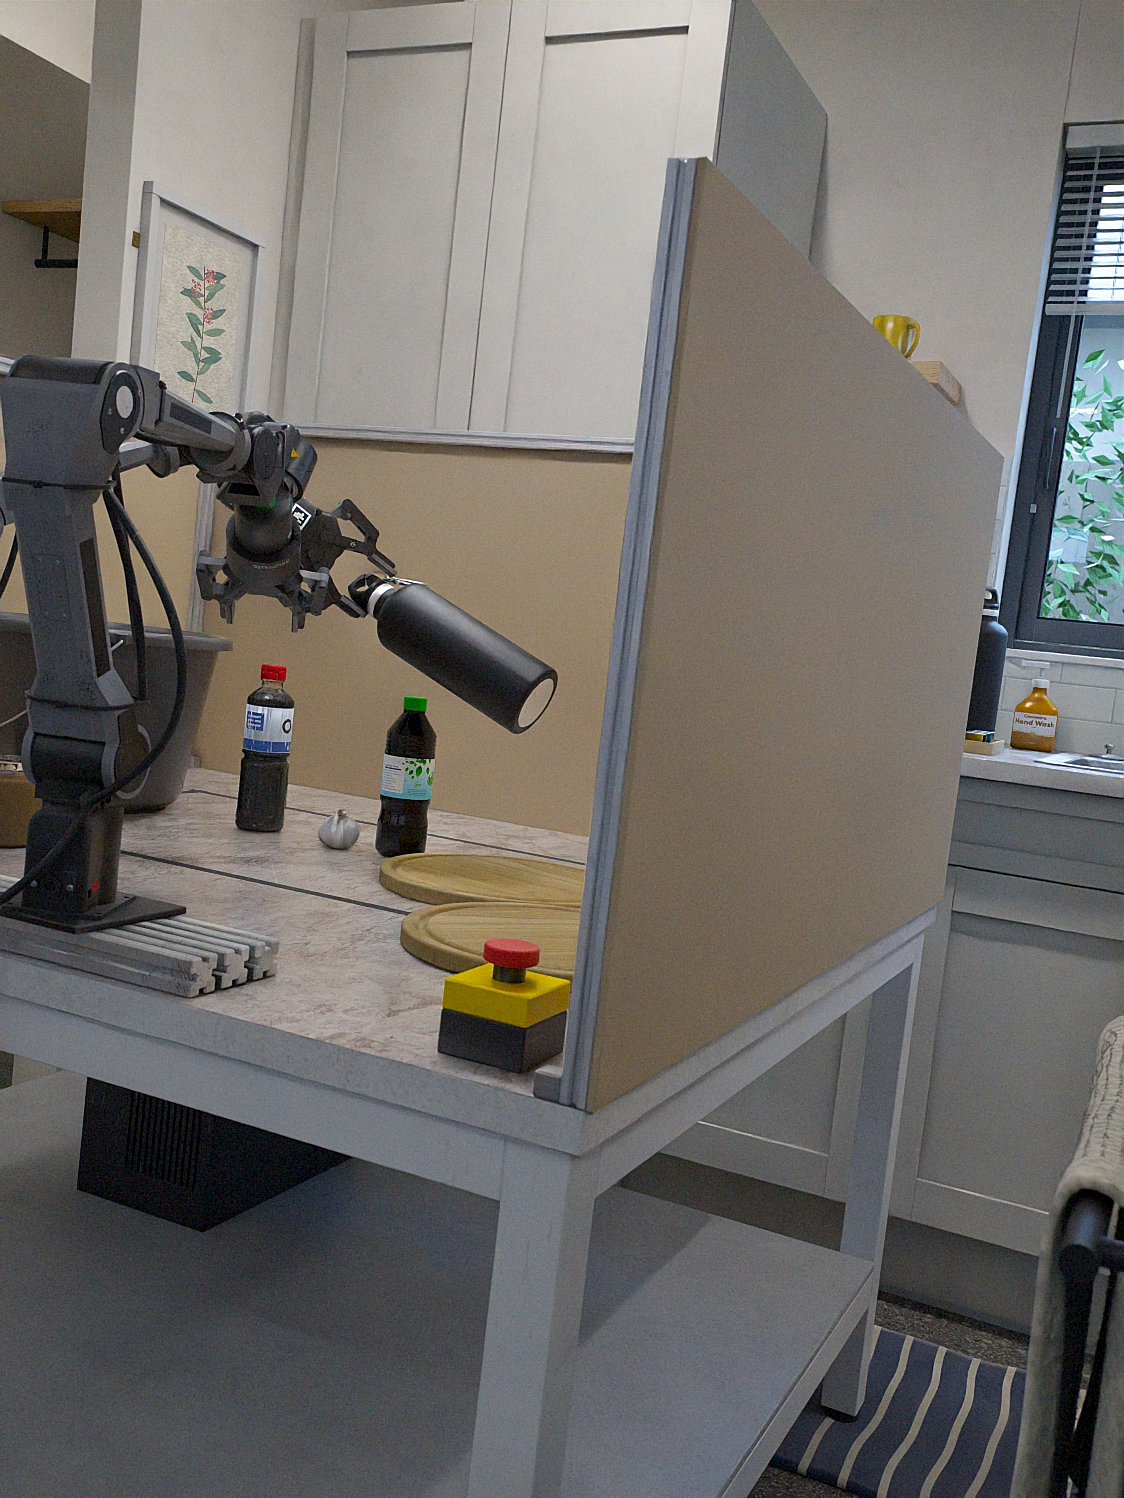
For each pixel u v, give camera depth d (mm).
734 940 1140
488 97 2566
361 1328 1615
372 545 1740
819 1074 2397
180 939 1134
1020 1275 2328
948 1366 2166
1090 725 2733
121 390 1092
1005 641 2561
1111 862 2196
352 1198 1964
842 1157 2377
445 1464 1377
